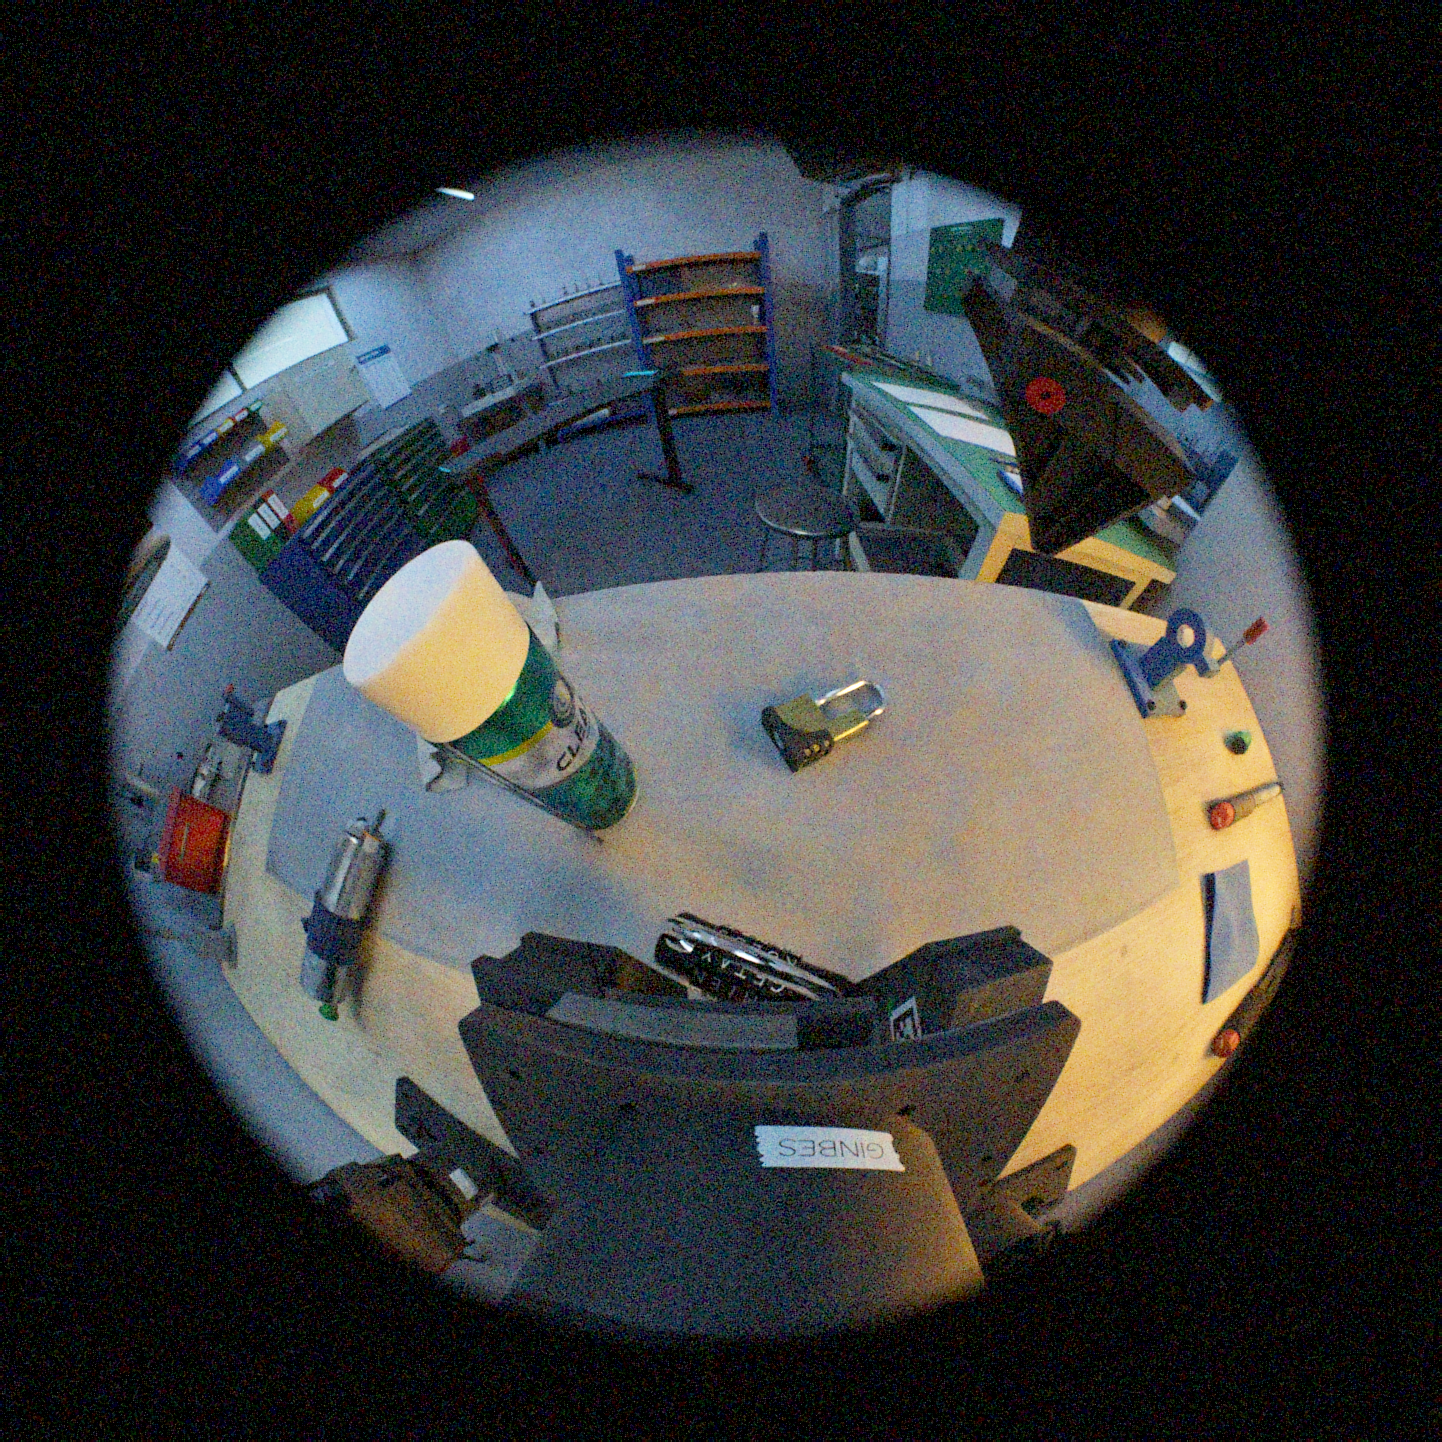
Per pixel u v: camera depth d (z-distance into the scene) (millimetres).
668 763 256
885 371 861
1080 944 158
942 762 234
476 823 251
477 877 232
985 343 77
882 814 225
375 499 1176
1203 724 196
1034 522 101
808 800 235
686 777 250
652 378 1294
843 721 239
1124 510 56
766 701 268
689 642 298
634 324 1670
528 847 239
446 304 1144
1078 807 202
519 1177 114
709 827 235
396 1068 156
